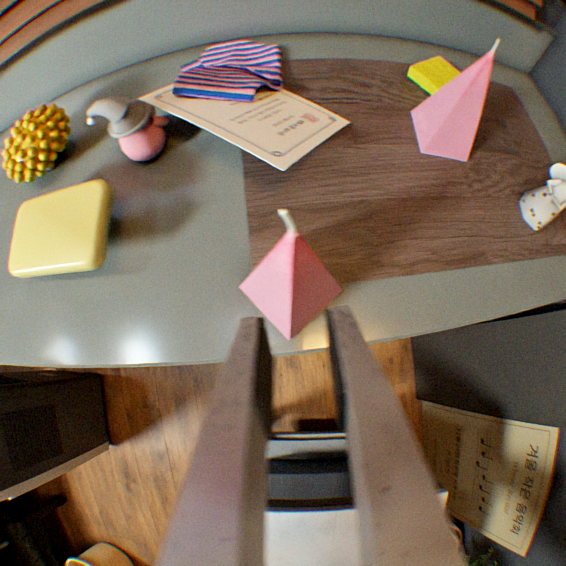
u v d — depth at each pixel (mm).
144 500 902
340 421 77
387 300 266
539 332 435
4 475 368
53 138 253
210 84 265
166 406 971
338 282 270
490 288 264
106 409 971
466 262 269
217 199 288
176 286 275
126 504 896
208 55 326
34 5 131
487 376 595
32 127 229
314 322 265
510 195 280
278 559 334
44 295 279
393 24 305
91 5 176
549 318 408
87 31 240
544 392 404
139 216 289
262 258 276
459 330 714
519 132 298
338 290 259
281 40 332
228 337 266
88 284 279
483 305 261
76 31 230
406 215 279
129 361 264
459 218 277
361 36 332
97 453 808
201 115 249
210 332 267
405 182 285
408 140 294
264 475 69
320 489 617
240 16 293
